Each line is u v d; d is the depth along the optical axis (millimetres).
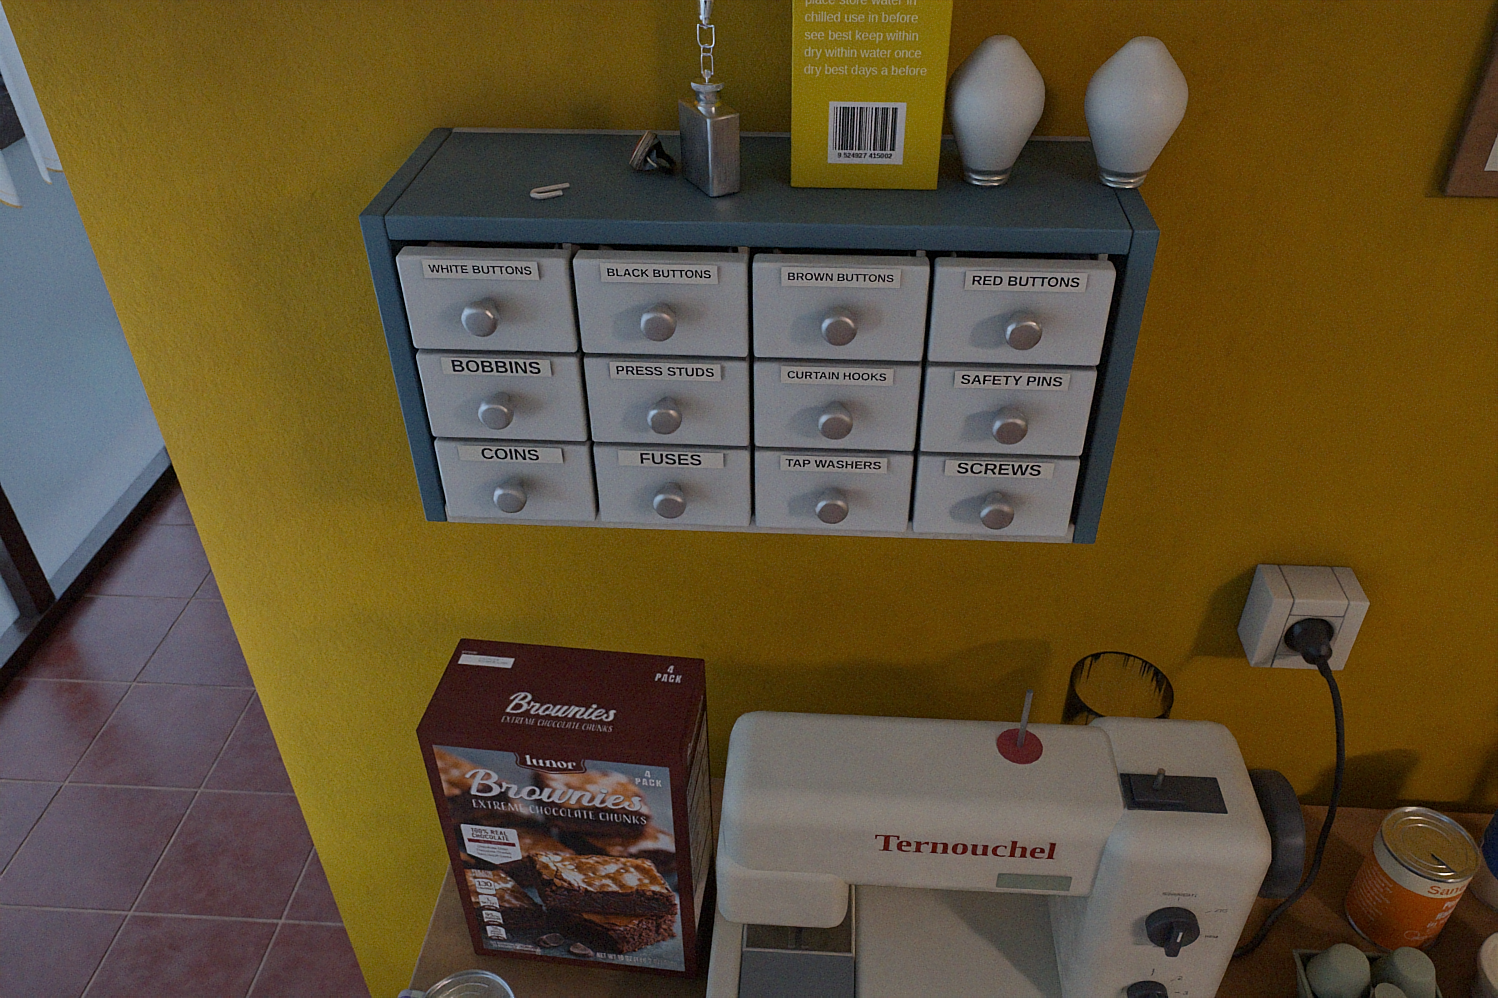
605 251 701
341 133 841
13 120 2299
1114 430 759
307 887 1944
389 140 841
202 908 1913
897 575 1053
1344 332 882
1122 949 809
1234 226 839
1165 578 1035
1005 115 688
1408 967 911
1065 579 1043
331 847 1351
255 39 805
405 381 772
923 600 1068
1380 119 788
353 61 809
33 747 2197
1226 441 946
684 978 984
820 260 688
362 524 1058
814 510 790
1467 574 1011
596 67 801
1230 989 974
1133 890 769
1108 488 981
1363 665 1081
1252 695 1113
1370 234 836
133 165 866
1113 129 695
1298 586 992
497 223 701
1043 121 803
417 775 1264
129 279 923
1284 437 941
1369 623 1050
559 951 985
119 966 1830
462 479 794
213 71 820
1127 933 798
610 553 1059
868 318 702
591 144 801
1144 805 768
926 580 1054
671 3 773
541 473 787
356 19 792
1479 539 988
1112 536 1011
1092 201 713
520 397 751
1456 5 743
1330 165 808
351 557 1082
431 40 797
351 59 809
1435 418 921
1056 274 674
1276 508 982
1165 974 824
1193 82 781
